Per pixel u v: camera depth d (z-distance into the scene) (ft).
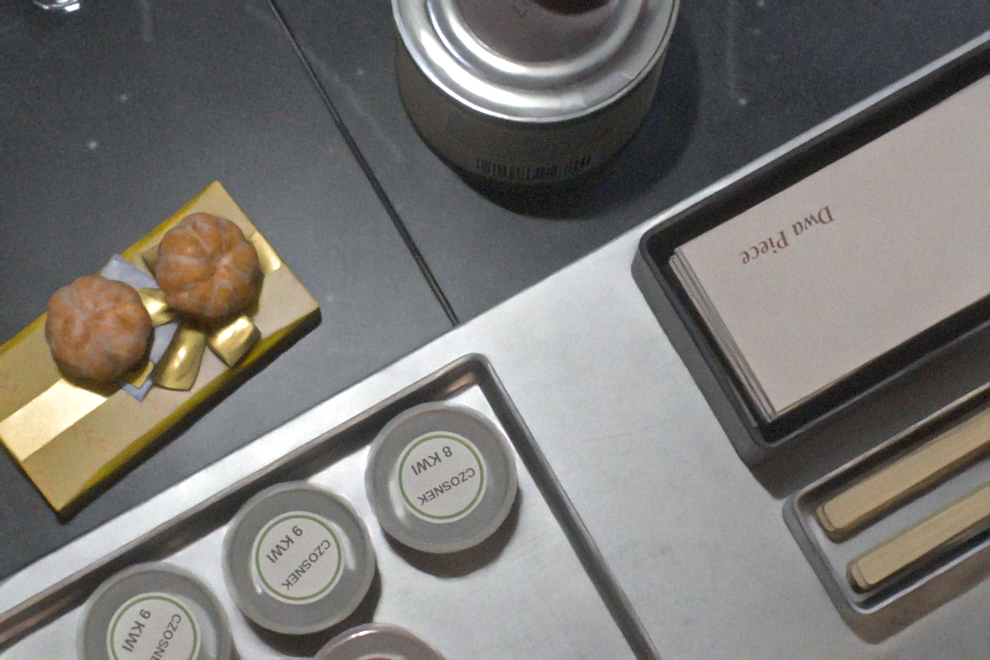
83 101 4.836
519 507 3.448
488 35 4.370
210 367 4.653
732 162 4.836
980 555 3.460
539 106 4.347
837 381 3.370
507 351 3.504
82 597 3.413
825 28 4.893
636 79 4.346
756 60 4.877
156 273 4.548
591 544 3.355
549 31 4.374
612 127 4.534
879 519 3.454
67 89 4.840
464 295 4.775
